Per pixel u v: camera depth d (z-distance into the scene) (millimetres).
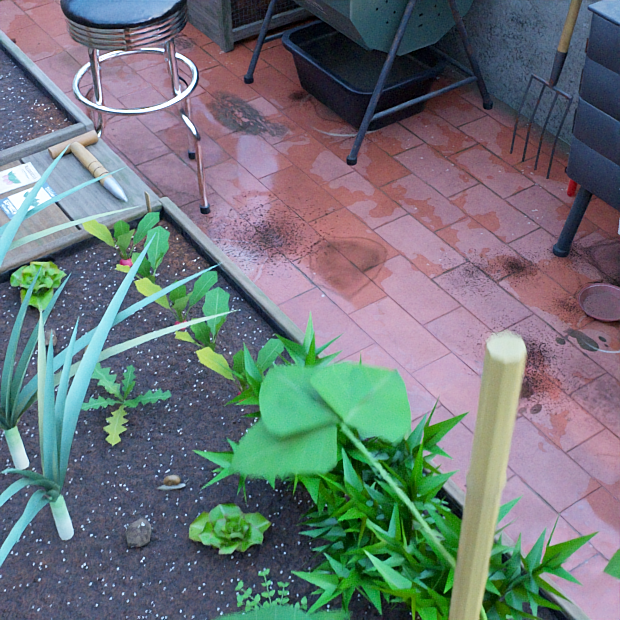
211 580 1630
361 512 1540
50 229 1943
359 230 3438
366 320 3138
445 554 455
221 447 1818
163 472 1783
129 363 1964
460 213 3496
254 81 4100
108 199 2299
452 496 1701
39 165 2394
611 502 2654
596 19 2773
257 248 3380
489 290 3225
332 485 1621
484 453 381
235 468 486
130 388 1870
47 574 1639
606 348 3043
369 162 3707
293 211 3516
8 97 2633
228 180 3641
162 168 3697
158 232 2121
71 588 1621
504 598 1599
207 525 1664
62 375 1616
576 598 2458
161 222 2263
